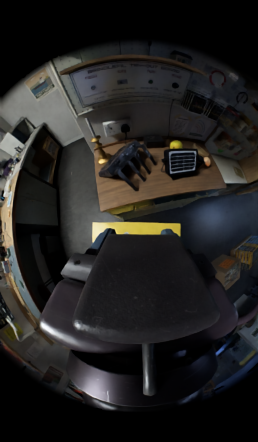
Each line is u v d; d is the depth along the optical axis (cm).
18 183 39.7
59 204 122.0
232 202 129.6
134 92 10.5
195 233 124.8
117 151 39.7
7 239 33.9
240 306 94.0
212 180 43.5
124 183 42.0
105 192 41.6
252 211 131.8
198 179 43.1
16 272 32.7
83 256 5.1
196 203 126.7
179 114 24.1
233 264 83.5
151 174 42.5
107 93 9.2
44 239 100.0
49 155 92.3
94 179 124.8
